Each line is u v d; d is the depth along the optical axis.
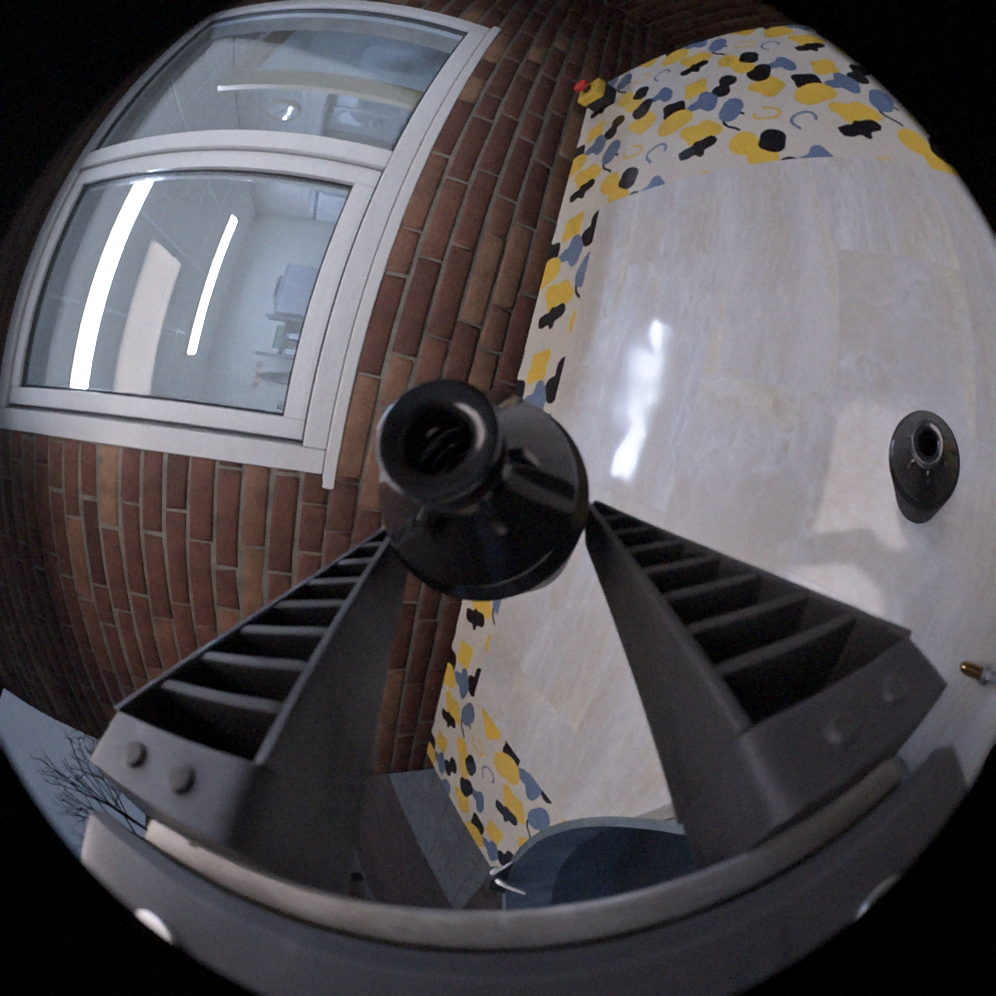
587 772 0.438
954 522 0.133
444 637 1.000
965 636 0.099
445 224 0.710
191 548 0.652
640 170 0.465
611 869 0.203
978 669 0.070
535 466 0.069
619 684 0.431
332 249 0.644
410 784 3.156
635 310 0.481
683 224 0.400
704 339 0.383
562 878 0.188
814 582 0.254
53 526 0.441
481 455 0.053
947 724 0.082
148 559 0.601
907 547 0.176
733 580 0.055
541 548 0.073
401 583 0.096
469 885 1.958
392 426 0.057
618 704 0.425
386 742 1.020
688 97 0.341
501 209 0.749
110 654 0.565
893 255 0.158
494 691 0.669
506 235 0.777
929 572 0.151
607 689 0.445
